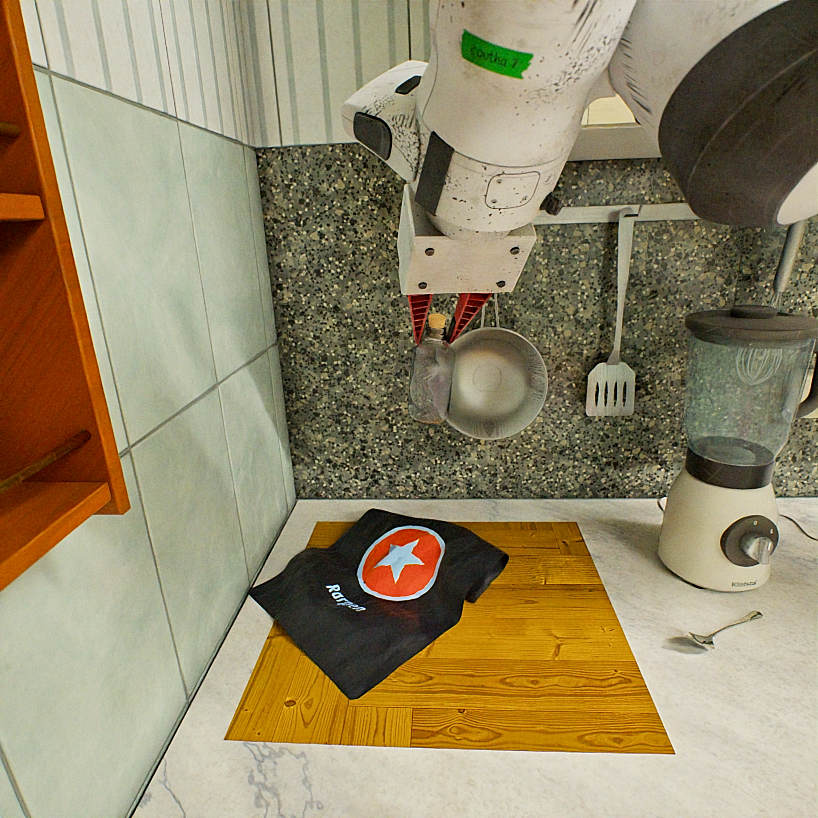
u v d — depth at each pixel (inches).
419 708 22.06
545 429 36.64
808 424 35.24
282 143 31.90
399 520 33.26
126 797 18.26
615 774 19.06
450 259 13.96
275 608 27.96
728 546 26.52
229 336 27.93
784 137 7.69
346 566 31.42
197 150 24.47
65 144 15.91
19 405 12.06
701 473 27.40
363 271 34.03
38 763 14.36
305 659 24.84
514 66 8.70
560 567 30.65
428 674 23.73
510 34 8.31
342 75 30.49
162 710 20.75
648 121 9.85
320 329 35.44
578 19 8.07
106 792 17.20
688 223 31.79
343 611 26.64
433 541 30.95
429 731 21.03
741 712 21.19
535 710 21.74
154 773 20.04
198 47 24.58
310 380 36.65
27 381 11.85
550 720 21.26
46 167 10.50
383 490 39.01
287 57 30.38
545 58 8.55
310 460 38.62
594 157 29.25
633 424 36.09
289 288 34.70
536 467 37.60
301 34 29.95
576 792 18.52
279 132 31.75
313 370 36.40
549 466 37.51
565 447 36.96
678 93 8.69
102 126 17.59
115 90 18.31
